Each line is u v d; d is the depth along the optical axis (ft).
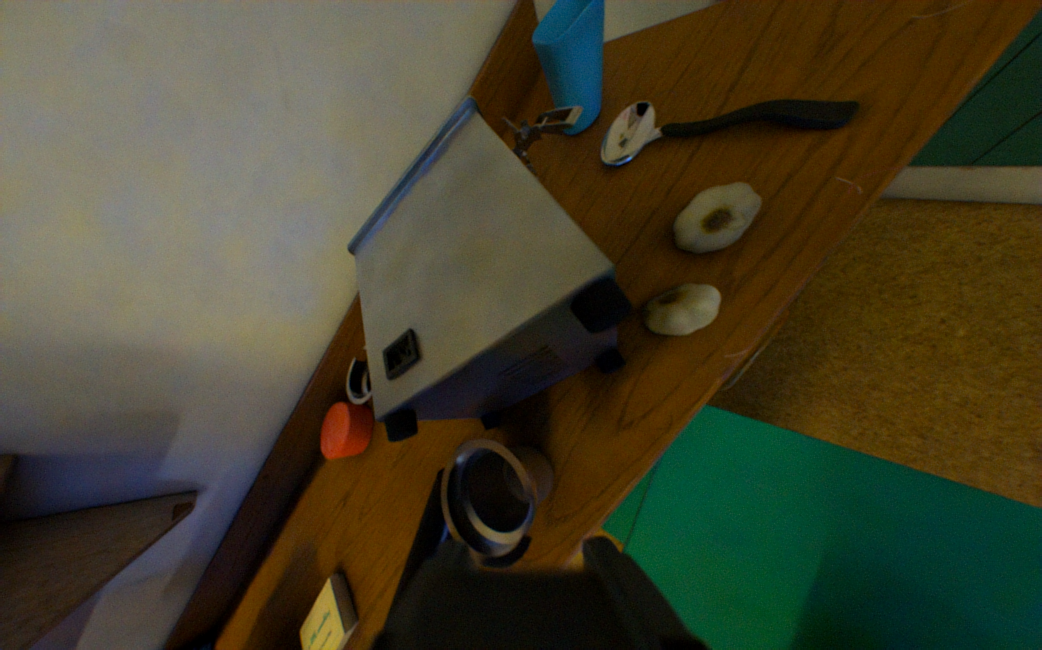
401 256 0.578
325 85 0.817
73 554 0.877
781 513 0.699
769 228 0.573
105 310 0.763
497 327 0.367
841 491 0.651
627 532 2.739
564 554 0.649
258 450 1.354
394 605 0.746
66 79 0.557
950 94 0.469
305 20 0.725
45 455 0.840
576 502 0.663
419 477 1.018
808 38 0.622
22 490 0.848
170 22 0.599
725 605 0.716
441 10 0.906
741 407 2.495
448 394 0.496
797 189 0.562
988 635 0.508
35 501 0.883
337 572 1.172
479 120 0.518
